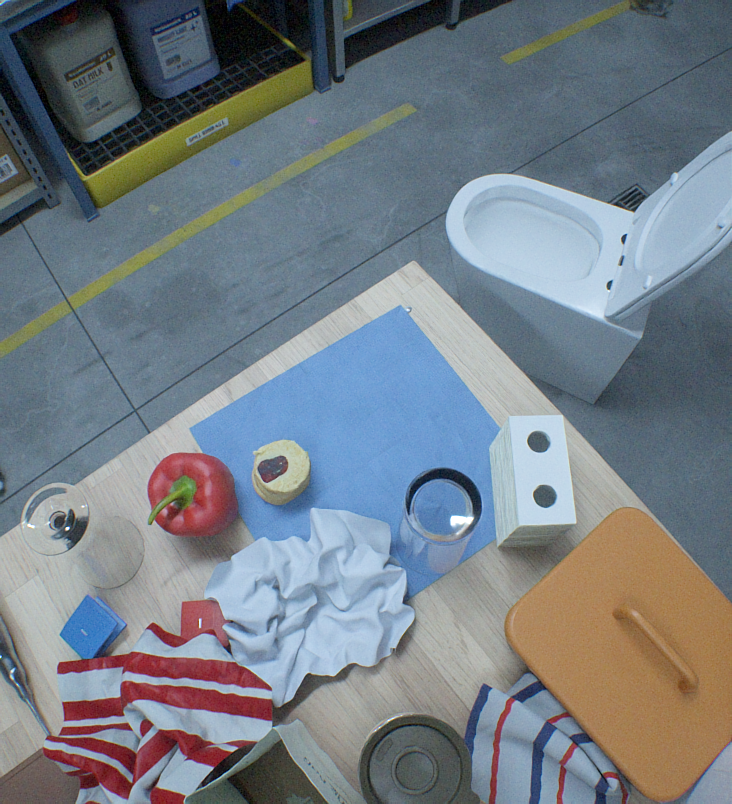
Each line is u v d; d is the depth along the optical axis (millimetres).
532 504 567
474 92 2098
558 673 496
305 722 566
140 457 672
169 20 1716
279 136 2024
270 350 1706
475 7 2307
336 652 589
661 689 487
